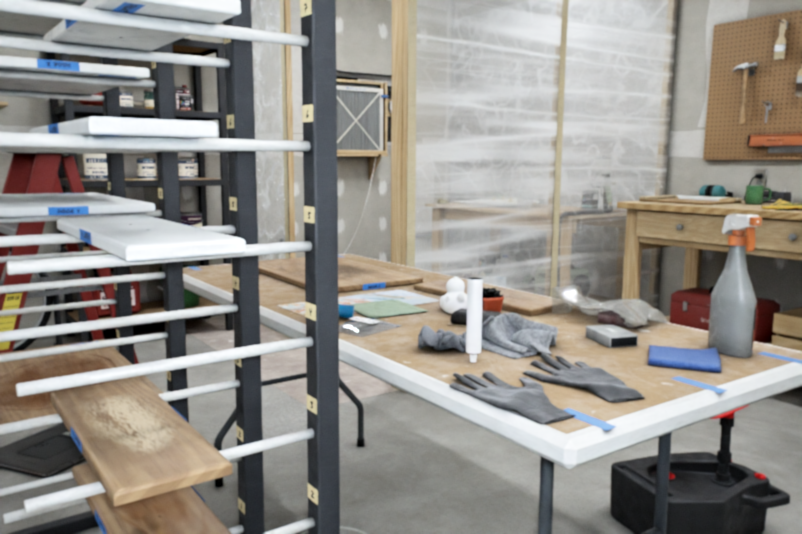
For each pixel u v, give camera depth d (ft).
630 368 4.226
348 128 17.056
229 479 8.040
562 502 7.545
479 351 4.298
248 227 4.232
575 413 3.465
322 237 3.415
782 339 10.897
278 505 7.441
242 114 4.121
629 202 12.327
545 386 3.875
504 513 7.298
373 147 17.563
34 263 2.739
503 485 7.920
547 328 4.748
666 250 14.398
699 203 11.683
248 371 4.354
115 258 2.908
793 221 10.163
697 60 13.530
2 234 8.785
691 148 13.766
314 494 3.634
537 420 3.350
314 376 3.528
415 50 10.269
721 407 3.808
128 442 3.266
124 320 3.921
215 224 16.051
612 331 4.801
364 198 18.315
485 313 5.222
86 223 3.620
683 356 4.371
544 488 4.127
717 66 13.134
